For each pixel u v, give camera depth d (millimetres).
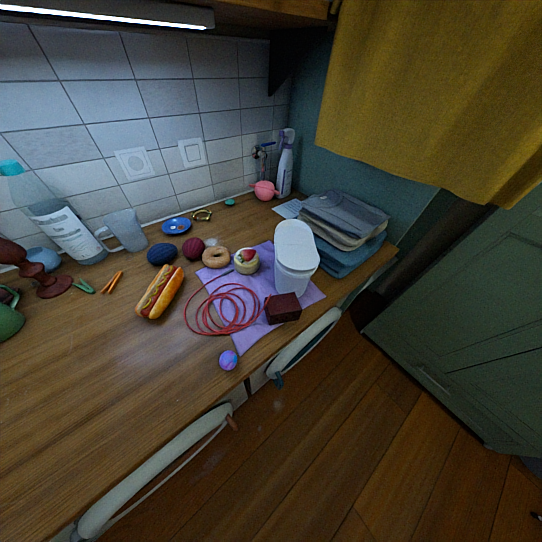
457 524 802
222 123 625
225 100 590
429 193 507
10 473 275
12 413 321
